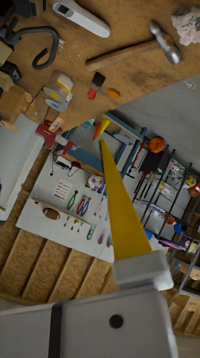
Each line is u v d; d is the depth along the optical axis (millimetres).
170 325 112
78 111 1115
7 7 434
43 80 926
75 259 3717
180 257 4690
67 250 3634
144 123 3101
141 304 99
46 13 513
